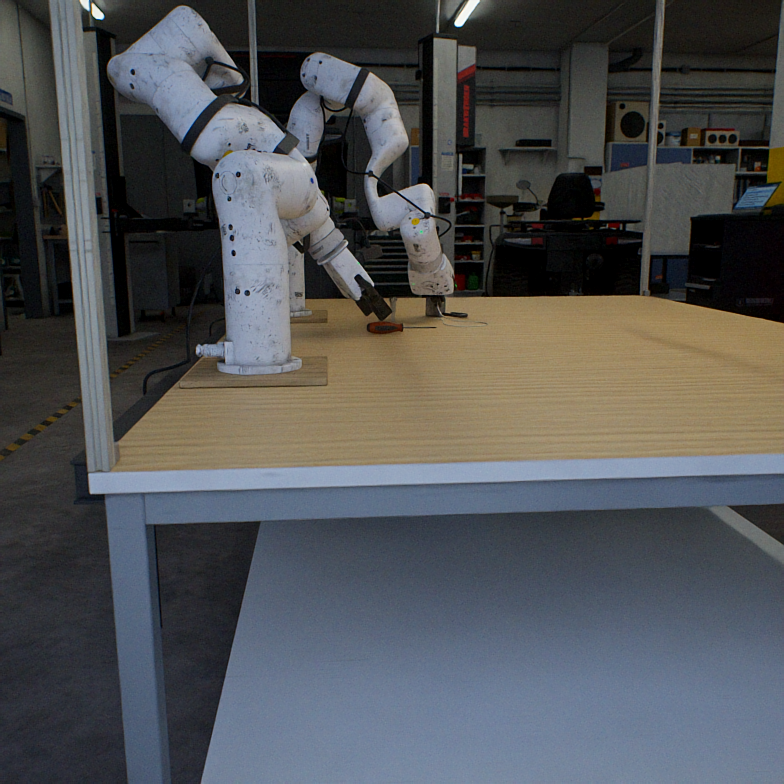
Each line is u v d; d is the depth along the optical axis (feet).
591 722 3.625
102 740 4.690
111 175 21.395
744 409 3.066
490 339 5.062
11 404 13.858
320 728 3.590
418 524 6.076
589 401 3.222
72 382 15.859
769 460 2.462
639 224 25.419
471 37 30.939
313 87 5.609
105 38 21.039
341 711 3.716
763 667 4.073
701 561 5.375
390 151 5.585
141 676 2.470
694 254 18.457
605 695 3.834
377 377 3.770
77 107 2.102
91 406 2.268
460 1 26.065
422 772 3.296
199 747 4.622
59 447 11.076
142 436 2.704
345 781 3.244
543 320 6.110
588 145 32.547
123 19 28.081
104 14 27.424
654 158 8.061
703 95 34.317
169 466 2.357
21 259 27.171
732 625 4.505
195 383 3.516
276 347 3.722
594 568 5.272
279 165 3.640
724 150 34.659
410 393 3.396
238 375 3.646
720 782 3.228
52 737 4.720
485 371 3.917
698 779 3.246
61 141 2.115
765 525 8.040
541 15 27.812
